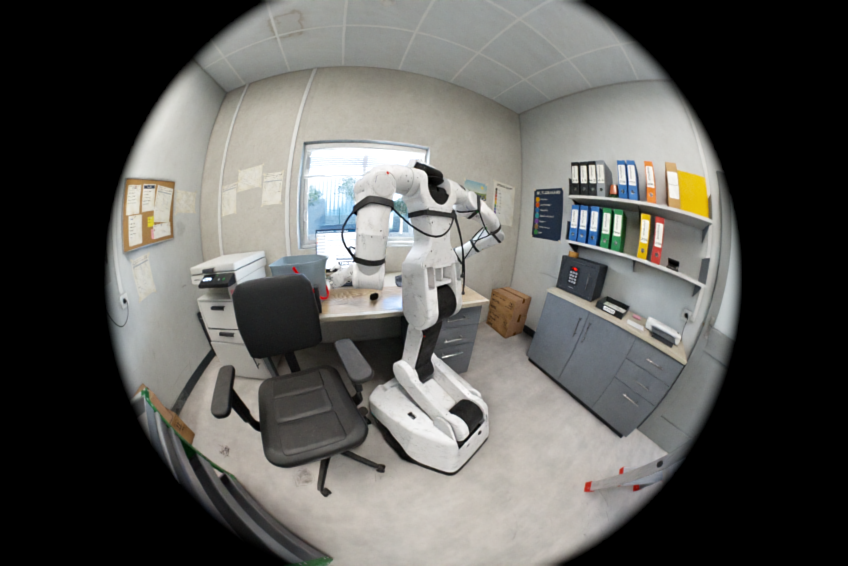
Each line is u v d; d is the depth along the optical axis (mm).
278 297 633
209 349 880
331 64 780
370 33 482
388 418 709
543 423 842
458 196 680
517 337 1975
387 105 1200
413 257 620
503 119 1584
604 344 794
